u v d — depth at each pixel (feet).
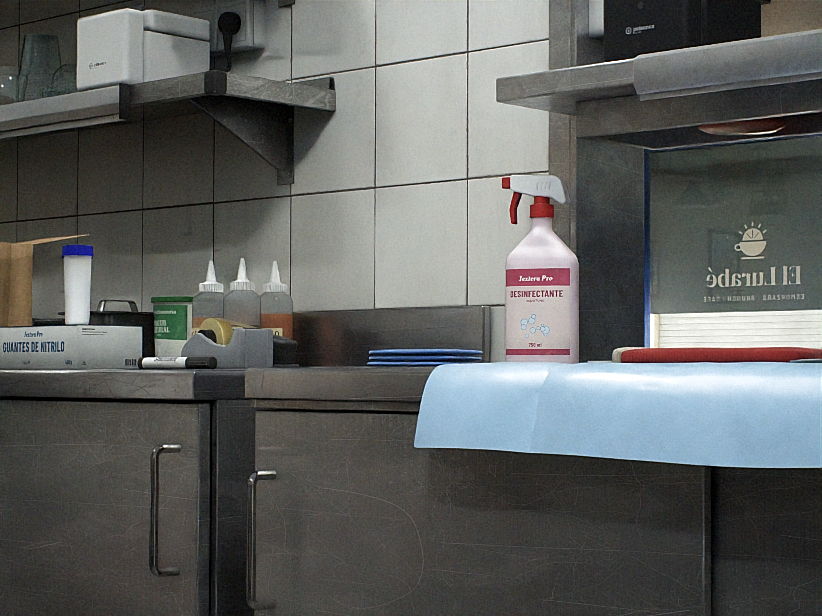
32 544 8.375
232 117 9.769
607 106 8.048
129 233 11.019
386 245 9.539
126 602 7.892
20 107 10.211
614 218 8.865
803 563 5.703
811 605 5.679
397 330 9.386
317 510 7.097
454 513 6.610
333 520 7.035
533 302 8.181
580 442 6.022
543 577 6.320
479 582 6.519
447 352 7.165
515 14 8.981
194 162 10.622
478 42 9.142
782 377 5.602
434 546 6.672
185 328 9.994
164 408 7.753
